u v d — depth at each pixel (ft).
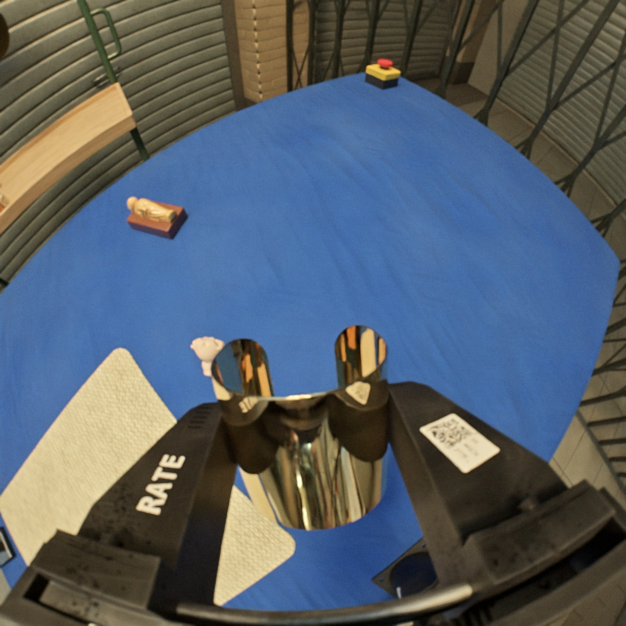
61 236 1.370
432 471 0.213
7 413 0.916
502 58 5.597
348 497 0.285
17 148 1.932
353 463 0.276
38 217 2.933
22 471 0.805
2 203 1.197
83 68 1.916
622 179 4.878
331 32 4.003
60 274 1.266
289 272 1.319
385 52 5.239
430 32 5.152
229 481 0.296
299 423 0.248
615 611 1.688
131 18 1.811
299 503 0.278
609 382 3.551
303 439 0.253
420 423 0.278
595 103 4.191
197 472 0.231
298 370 1.160
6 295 1.188
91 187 3.490
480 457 0.214
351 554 0.879
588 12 2.590
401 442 0.299
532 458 0.194
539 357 1.219
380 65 1.902
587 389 3.506
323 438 0.256
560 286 1.393
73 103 2.194
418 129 1.833
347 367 0.416
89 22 1.110
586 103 4.433
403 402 0.317
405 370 1.178
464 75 6.866
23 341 1.091
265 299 1.265
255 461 0.275
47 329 1.137
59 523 0.746
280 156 1.618
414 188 1.568
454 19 4.883
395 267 1.356
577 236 1.584
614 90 3.465
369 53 2.564
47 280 1.247
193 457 0.251
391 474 1.017
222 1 2.329
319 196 1.499
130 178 1.550
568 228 1.601
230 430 0.288
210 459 0.259
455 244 1.433
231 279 1.294
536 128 1.833
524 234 1.515
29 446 0.878
